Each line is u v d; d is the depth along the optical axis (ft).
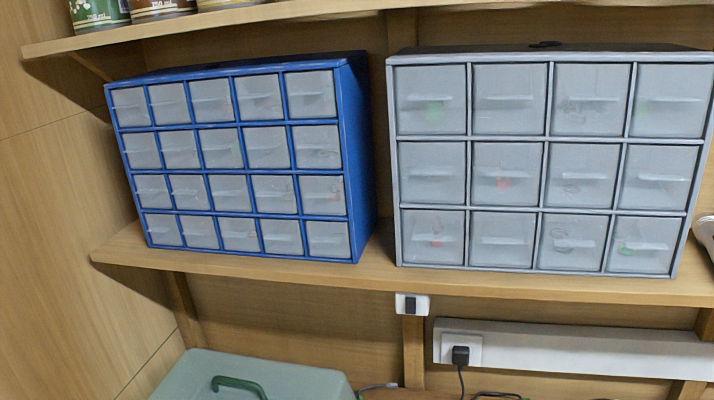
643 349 2.591
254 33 2.526
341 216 2.133
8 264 2.161
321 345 3.466
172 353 3.572
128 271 3.077
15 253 2.201
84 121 2.641
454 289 1.993
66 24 2.446
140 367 3.185
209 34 2.596
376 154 2.662
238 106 2.036
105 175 2.841
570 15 2.066
